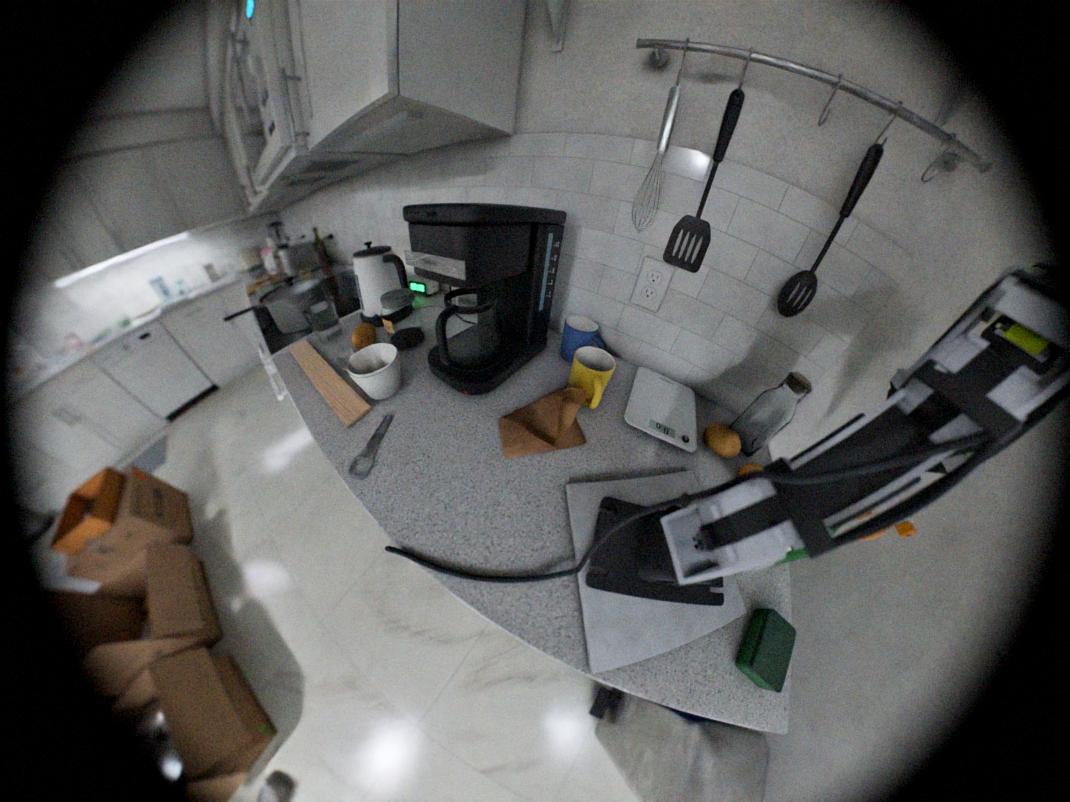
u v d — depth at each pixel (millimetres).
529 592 224
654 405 465
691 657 163
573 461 369
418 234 267
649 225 355
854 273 206
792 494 124
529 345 515
